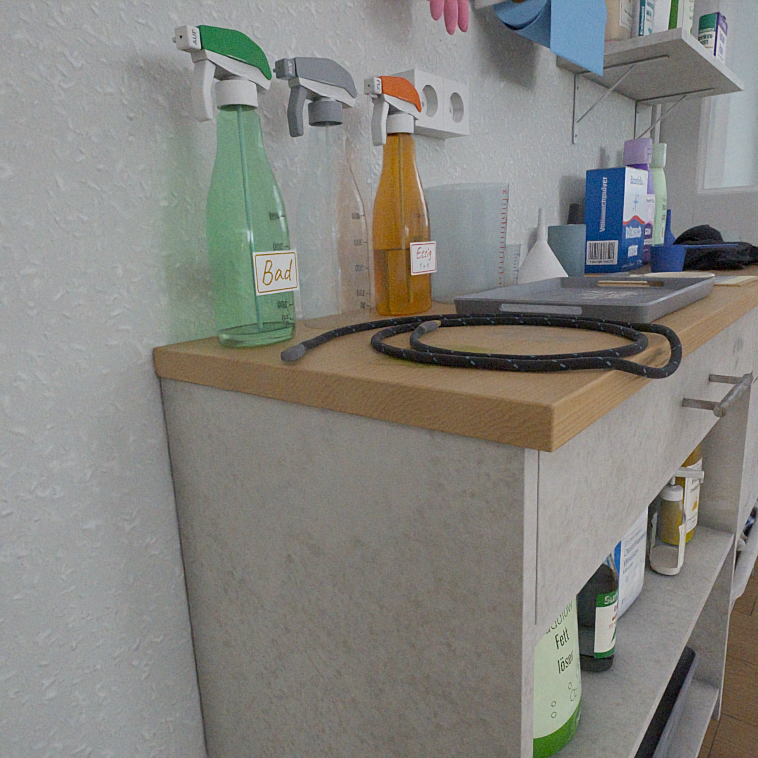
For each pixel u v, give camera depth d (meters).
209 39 0.483
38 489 0.507
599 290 0.842
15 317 0.479
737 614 1.523
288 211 0.685
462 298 0.674
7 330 0.476
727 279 0.939
